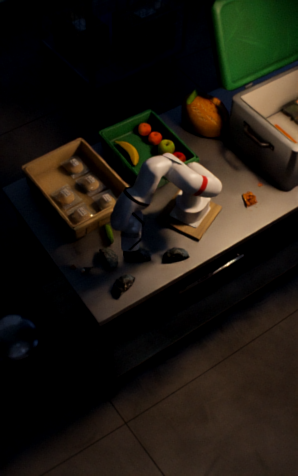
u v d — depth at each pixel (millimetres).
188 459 2847
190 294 3101
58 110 4269
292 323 3307
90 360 3148
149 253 2480
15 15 4978
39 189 2574
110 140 2865
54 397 3018
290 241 3409
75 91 4395
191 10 5069
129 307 2375
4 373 2873
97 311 2343
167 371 3123
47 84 4437
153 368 3131
